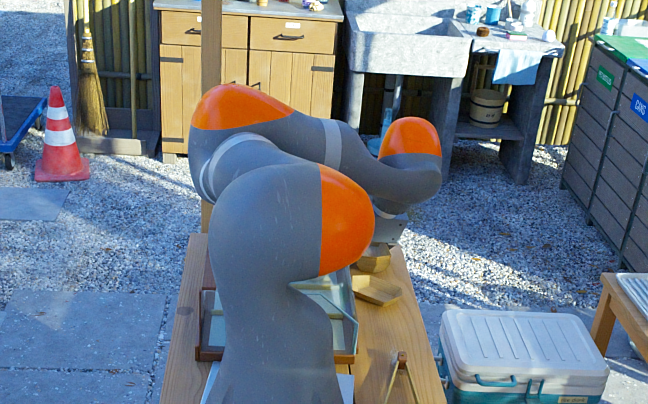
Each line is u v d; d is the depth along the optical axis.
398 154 1.622
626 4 4.629
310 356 1.213
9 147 4.034
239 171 1.281
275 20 4.017
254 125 1.481
